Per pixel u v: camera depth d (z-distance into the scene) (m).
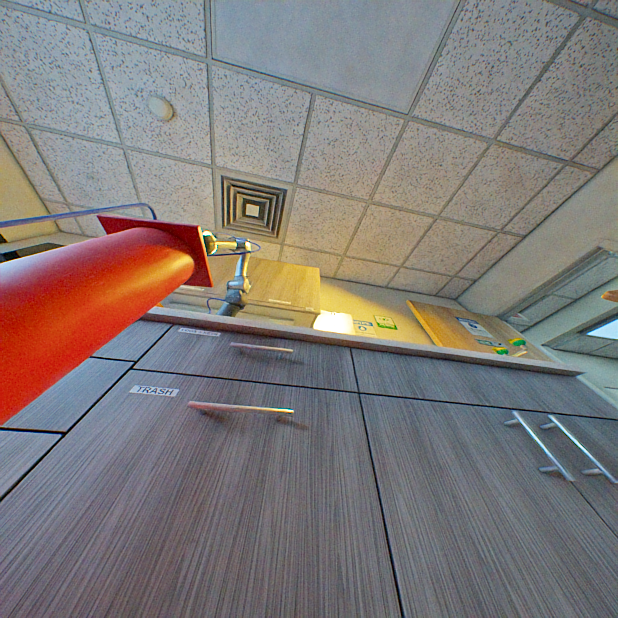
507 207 1.735
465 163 1.522
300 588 0.229
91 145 1.501
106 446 0.299
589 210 1.537
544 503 0.348
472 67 1.192
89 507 0.248
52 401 0.334
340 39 1.137
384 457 0.360
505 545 0.293
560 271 1.600
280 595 0.223
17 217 1.675
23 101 1.342
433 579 0.253
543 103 1.289
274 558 0.243
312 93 1.289
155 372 0.411
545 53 1.149
